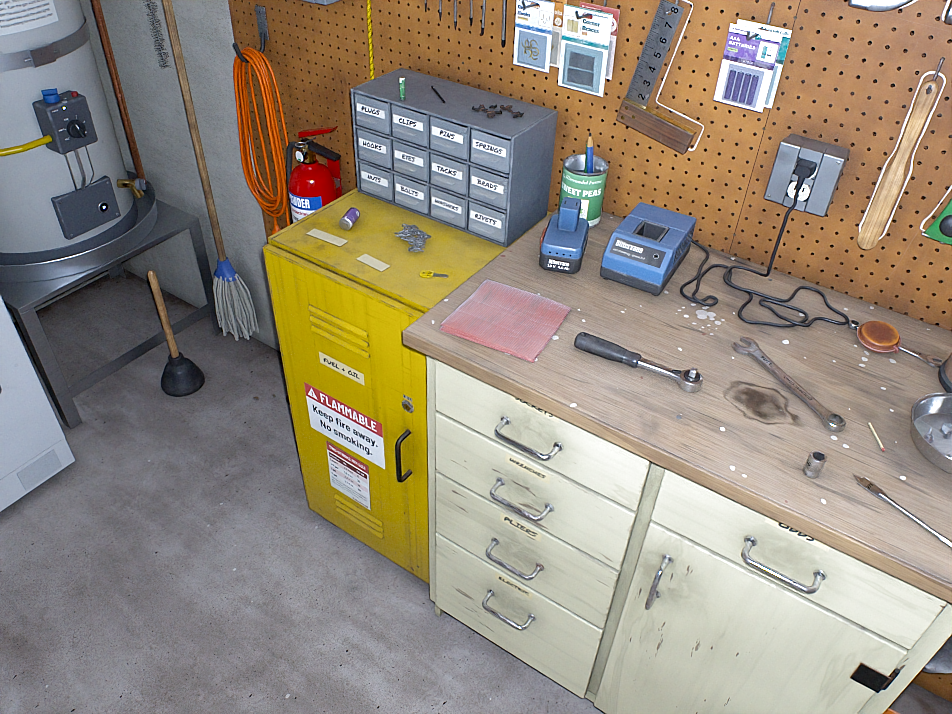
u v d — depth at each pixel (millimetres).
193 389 2322
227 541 1909
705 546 1066
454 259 1397
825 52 1107
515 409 1145
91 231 2064
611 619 1332
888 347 1148
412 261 1386
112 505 1981
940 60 1024
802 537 953
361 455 1634
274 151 1845
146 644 1682
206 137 2102
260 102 1893
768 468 964
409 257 1396
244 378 2393
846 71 1104
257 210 2147
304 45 1703
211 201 2136
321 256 1388
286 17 1689
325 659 1674
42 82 1790
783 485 942
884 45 1057
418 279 1341
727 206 1328
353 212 1471
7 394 1807
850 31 1073
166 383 2302
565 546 1260
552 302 1220
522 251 1352
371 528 1793
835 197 1212
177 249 2531
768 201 1280
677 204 1383
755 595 1060
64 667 1629
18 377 1815
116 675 1622
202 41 1896
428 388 1278
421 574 1774
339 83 1704
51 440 1968
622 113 1309
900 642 951
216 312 2387
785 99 1176
